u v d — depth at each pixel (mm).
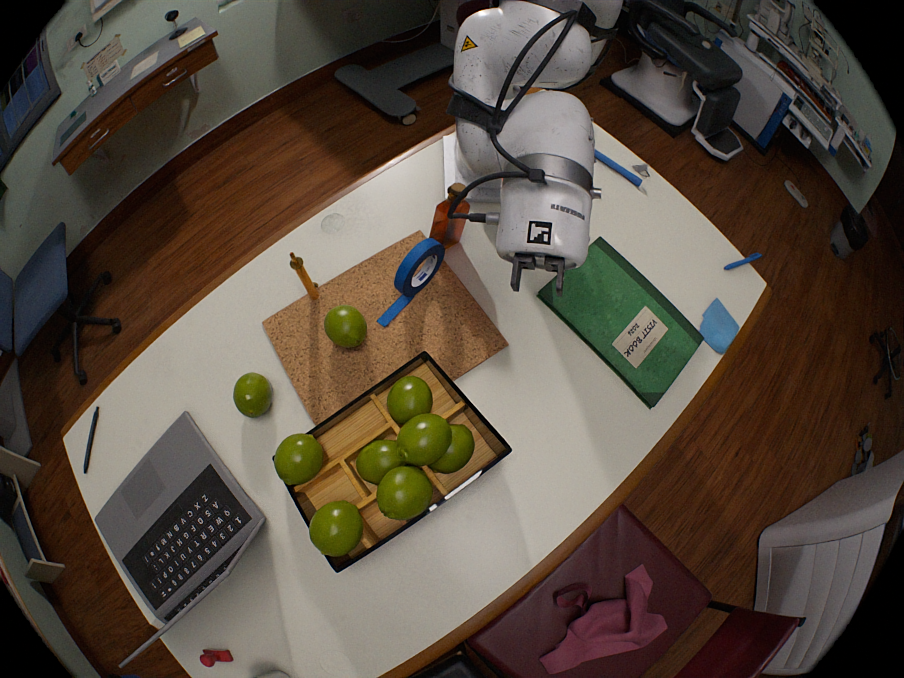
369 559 548
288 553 548
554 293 679
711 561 1146
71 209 1392
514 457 602
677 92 1781
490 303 691
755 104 1715
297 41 1694
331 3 1608
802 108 1364
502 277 708
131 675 841
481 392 638
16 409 1308
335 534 441
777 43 1211
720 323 668
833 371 1388
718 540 1174
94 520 538
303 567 540
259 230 1659
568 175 308
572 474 590
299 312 684
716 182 1778
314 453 519
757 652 376
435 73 2042
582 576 747
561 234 313
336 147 1825
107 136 1055
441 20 1844
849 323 1483
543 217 316
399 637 502
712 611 1062
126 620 1021
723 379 1401
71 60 774
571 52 293
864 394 1325
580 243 317
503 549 552
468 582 535
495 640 701
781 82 1406
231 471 592
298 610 514
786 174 1865
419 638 501
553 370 649
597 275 692
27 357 1453
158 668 943
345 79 1882
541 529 561
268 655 478
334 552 443
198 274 1590
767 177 1832
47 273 1098
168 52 1042
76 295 1579
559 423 619
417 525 567
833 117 1400
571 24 275
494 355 659
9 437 1229
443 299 689
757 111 1739
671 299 693
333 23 1731
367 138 1842
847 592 411
